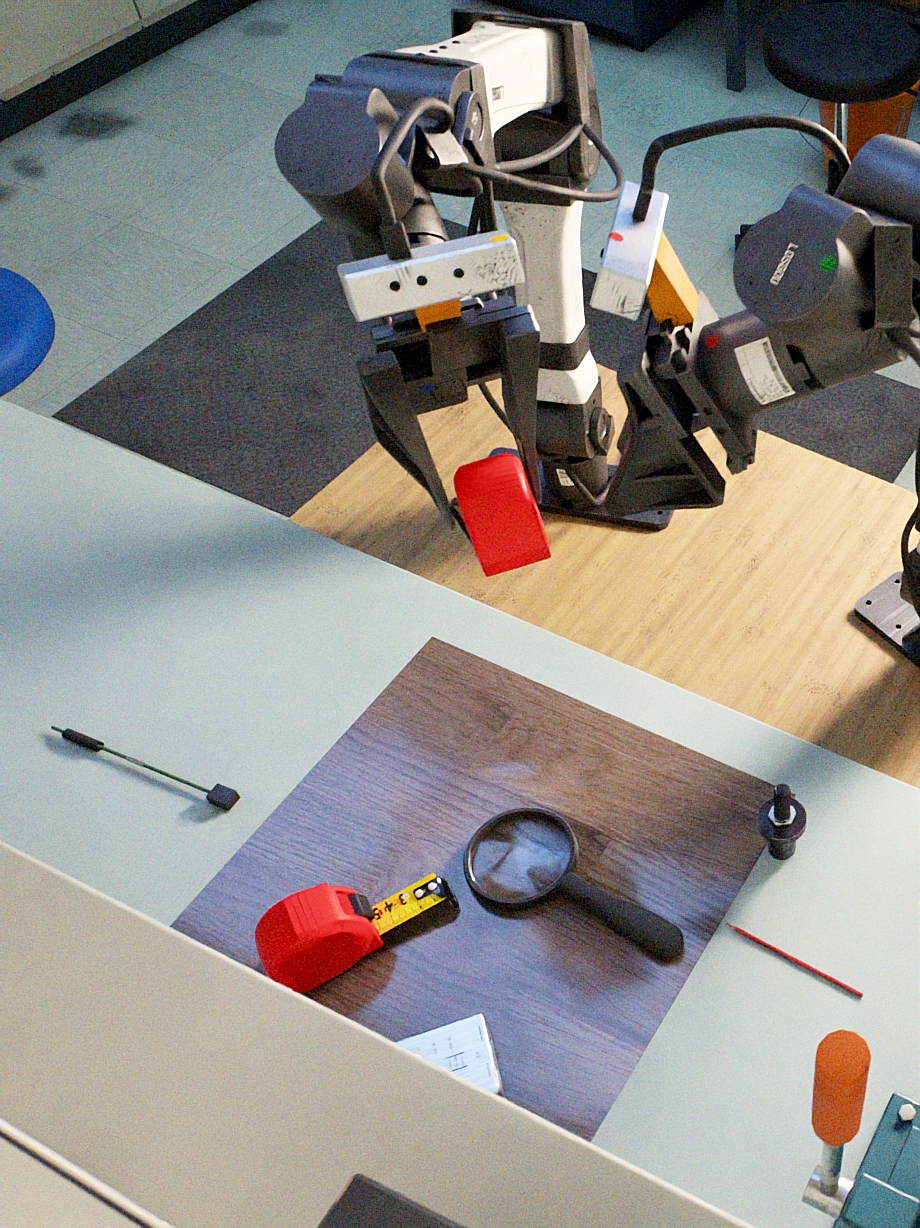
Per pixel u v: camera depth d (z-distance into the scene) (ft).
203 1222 1.116
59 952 1.256
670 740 3.473
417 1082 1.207
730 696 3.756
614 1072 2.896
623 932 3.070
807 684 3.808
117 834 3.161
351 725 3.415
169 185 9.709
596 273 9.470
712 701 3.574
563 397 3.744
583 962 3.054
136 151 9.949
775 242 2.040
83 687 3.420
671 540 4.125
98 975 1.245
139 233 9.311
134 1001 1.232
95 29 10.047
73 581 3.640
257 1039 1.220
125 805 3.212
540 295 3.555
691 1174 2.775
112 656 3.491
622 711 3.522
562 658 3.619
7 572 3.640
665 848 3.264
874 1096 2.915
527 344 2.436
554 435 3.812
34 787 3.222
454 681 3.533
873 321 2.135
